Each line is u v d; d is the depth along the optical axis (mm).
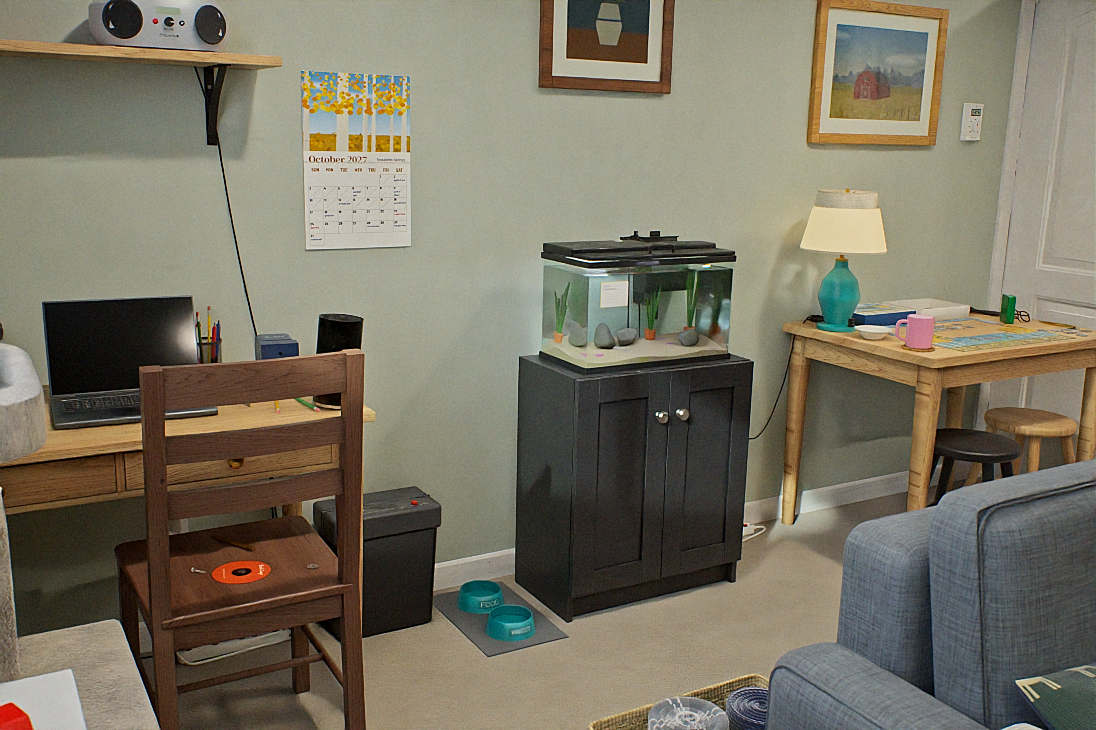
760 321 3645
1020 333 3565
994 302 4234
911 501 3278
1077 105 3903
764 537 3676
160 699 1986
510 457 3238
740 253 3540
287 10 2644
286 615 2105
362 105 2783
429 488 3116
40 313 2496
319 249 2806
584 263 2846
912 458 3256
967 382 3279
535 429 3059
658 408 2983
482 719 2494
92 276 2537
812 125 3557
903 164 3844
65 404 2285
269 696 2573
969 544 1430
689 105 3316
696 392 3052
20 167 2416
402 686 2633
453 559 3207
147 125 2533
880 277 3900
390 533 2831
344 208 2813
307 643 2569
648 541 3061
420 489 3011
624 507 3001
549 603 3077
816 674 1515
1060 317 4033
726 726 1826
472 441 3159
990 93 4002
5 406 1138
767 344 3682
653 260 2931
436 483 3125
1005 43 3989
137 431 2151
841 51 3571
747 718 1907
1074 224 3950
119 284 2571
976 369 3288
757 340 3655
